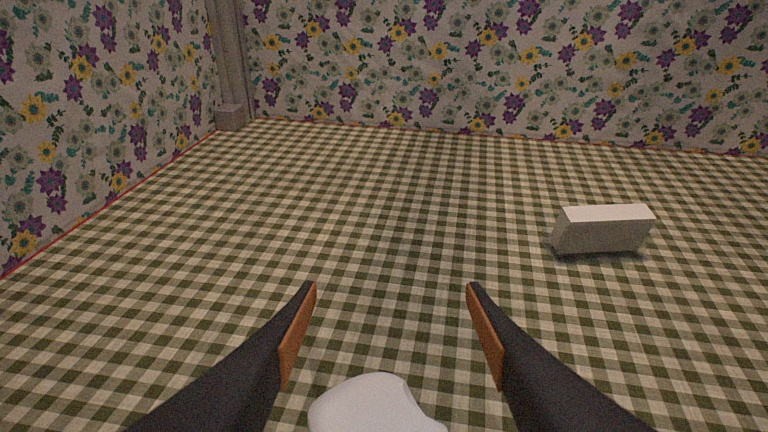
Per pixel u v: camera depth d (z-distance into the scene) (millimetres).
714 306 417
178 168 652
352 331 384
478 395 331
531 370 104
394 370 350
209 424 85
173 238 500
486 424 311
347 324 391
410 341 375
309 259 470
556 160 695
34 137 458
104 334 377
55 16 467
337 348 368
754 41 643
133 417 312
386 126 808
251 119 835
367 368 351
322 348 367
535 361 109
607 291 433
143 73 599
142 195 582
